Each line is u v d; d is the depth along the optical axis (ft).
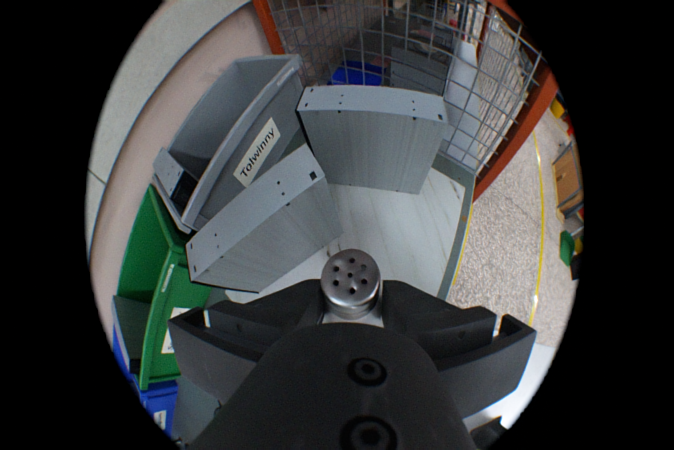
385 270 0.854
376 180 0.915
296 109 0.616
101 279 0.553
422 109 0.533
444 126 0.518
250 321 0.177
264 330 0.174
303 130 0.704
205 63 1.032
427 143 0.611
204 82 1.120
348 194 1.008
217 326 0.183
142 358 0.448
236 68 1.123
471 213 3.178
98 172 0.420
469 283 2.789
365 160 0.797
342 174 0.934
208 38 0.921
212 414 0.682
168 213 0.806
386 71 1.949
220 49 1.082
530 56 0.502
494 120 3.787
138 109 0.608
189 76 0.962
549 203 2.687
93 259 0.470
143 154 0.848
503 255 2.757
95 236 0.496
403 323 0.219
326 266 0.398
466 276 2.843
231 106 1.260
